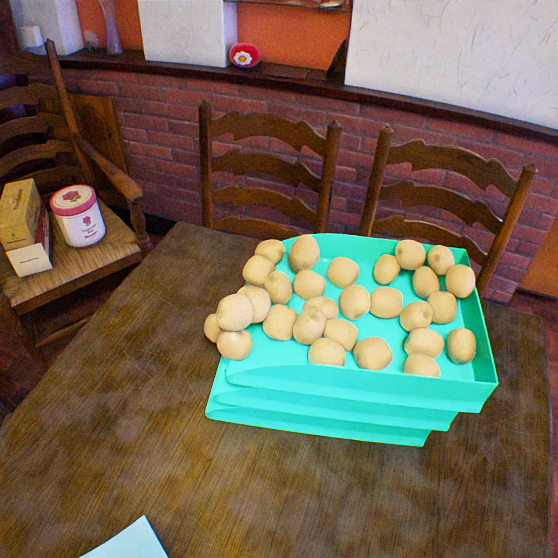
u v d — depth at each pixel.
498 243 0.979
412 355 0.519
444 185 1.426
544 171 1.259
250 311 0.510
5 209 1.150
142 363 0.683
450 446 0.594
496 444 0.594
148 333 0.730
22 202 1.177
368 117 1.357
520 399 0.652
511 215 0.929
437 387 0.485
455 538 0.495
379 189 1.044
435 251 0.615
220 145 1.621
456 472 0.564
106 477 0.540
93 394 0.634
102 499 0.517
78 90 1.662
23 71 1.218
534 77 1.107
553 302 1.857
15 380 1.452
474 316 0.572
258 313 0.534
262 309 0.535
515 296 1.879
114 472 0.546
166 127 1.647
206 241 0.920
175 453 0.574
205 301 0.791
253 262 0.629
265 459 0.575
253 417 0.603
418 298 0.645
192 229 0.949
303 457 0.579
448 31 1.112
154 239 2.084
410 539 0.496
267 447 0.588
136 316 0.757
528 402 0.648
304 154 1.530
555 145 1.192
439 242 1.079
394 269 0.629
